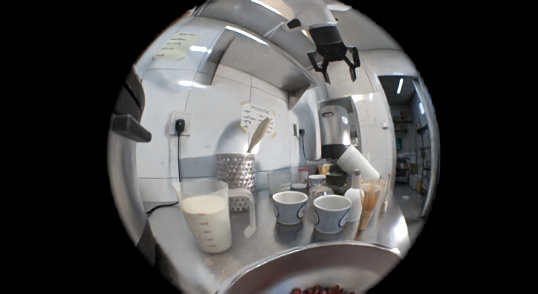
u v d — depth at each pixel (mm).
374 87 876
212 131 400
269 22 418
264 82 591
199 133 363
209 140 392
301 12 77
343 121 635
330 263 69
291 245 153
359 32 451
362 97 1059
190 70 295
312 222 225
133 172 59
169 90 248
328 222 164
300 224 224
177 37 153
